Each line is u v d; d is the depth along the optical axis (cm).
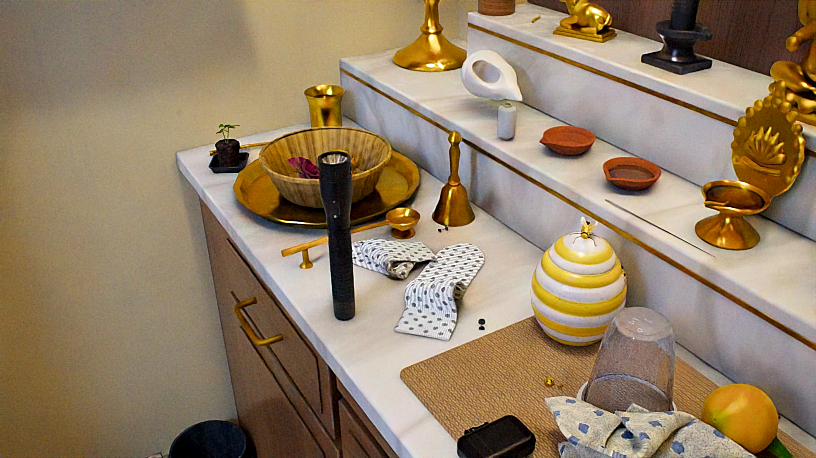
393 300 85.2
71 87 111.3
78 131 114.7
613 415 61.8
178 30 116.1
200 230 133.5
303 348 90.1
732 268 70.1
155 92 118.5
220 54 121.4
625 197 83.4
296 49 128.1
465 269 89.9
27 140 111.2
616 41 100.6
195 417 151.3
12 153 110.8
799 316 63.3
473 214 101.9
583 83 97.7
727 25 89.9
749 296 67.3
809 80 74.1
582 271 71.7
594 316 72.5
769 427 60.0
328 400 87.9
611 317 73.3
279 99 130.5
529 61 106.3
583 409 61.7
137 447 146.8
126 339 135.0
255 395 124.1
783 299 65.5
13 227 115.6
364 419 78.0
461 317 82.2
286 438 112.1
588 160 92.3
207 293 140.0
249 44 123.3
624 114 92.7
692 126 83.8
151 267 131.5
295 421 103.9
